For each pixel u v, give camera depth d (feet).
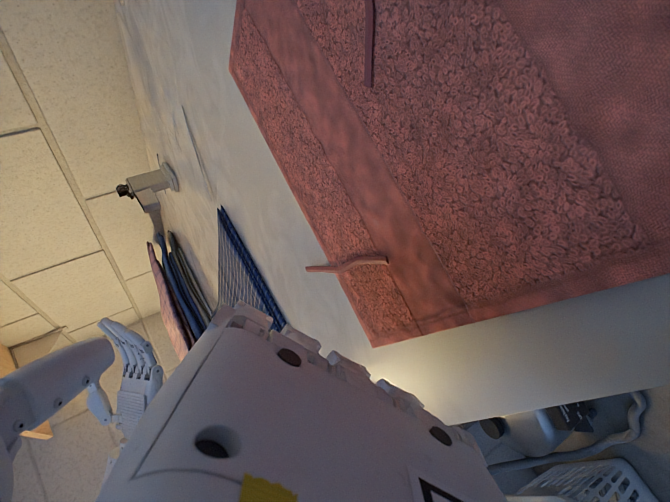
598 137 0.307
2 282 2.892
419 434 0.295
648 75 0.267
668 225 0.289
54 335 3.847
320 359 0.360
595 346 0.390
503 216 0.408
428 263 0.538
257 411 0.211
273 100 0.747
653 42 0.258
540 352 0.451
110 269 3.474
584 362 0.407
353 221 0.664
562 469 4.399
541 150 0.349
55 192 2.442
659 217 0.292
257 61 0.743
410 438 0.279
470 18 0.359
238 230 1.351
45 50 1.744
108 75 1.990
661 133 0.272
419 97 0.444
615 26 0.272
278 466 0.183
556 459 3.876
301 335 0.479
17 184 2.251
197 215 1.869
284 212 0.944
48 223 2.631
